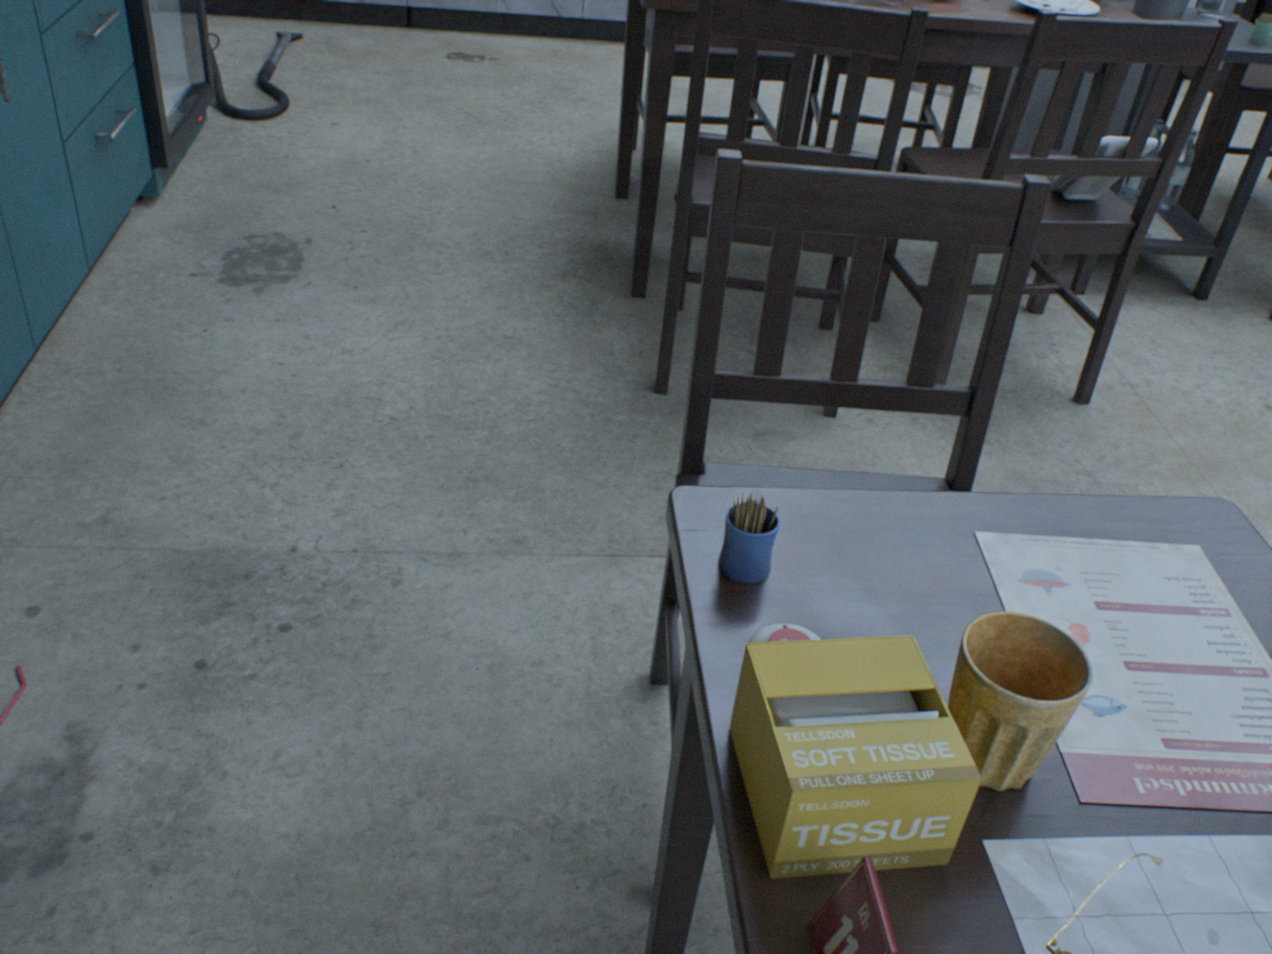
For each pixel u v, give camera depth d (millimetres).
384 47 4478
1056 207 2520
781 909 715
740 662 885
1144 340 3033
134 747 1692
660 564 2130
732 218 1428
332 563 2053
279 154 3531
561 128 3929
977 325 3018
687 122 2248
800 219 1435
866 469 2438
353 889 1537
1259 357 3012
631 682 1884
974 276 3261
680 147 3882
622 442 2439
